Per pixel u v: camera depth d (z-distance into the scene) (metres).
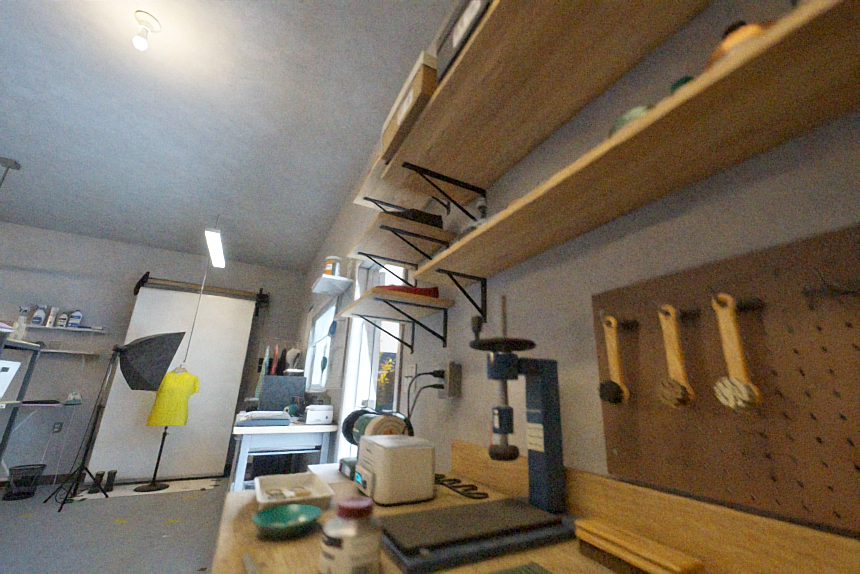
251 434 2.214
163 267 5.103
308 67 2.189
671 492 0.550
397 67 2.173
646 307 0.614
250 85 2.331
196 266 5.305
